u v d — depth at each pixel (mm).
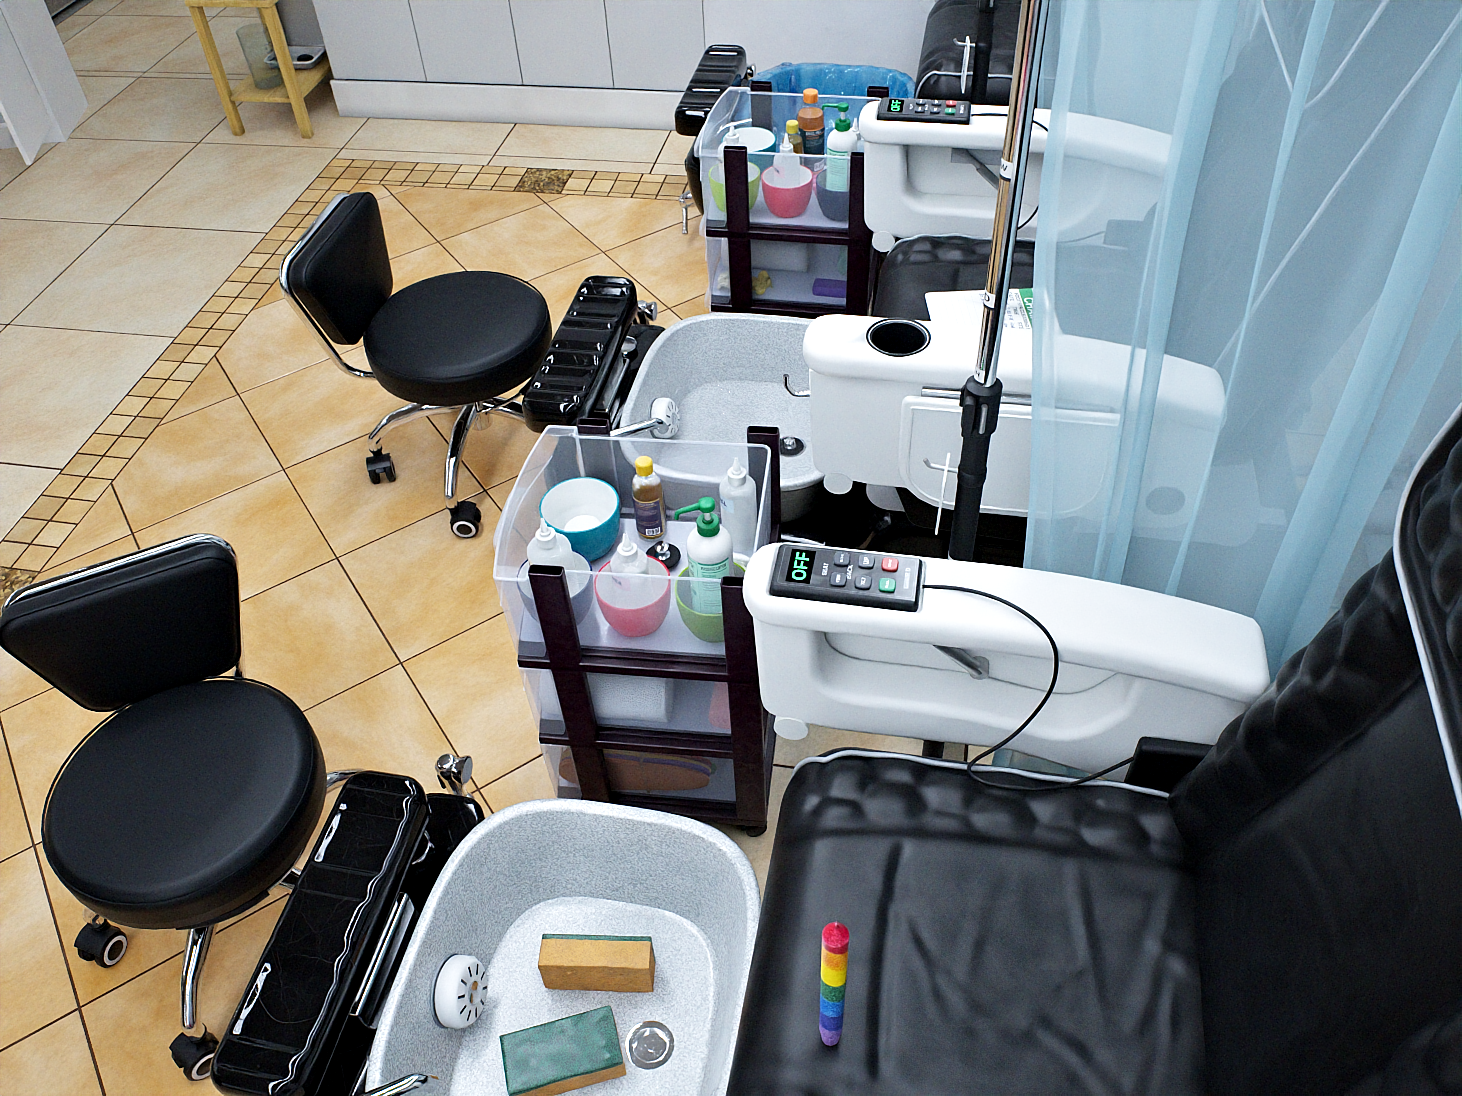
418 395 2335
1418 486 917
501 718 2178
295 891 1462
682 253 3279
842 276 2674
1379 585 987
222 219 3545
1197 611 1310
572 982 1566
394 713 2196
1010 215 1158
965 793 1335
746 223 2462
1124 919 1222
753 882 1517
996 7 2223
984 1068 1120
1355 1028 903
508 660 2275
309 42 4120
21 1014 1808
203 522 2591
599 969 1534
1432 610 860
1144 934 1209
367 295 2412
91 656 1677
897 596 1299
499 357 2327
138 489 2680
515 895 1654
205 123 4029
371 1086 1353
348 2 3711
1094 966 1191
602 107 3795
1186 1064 1113
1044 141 2078
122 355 3063
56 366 3043
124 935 1862
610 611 1640
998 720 1413
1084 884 1251
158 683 1755
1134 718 1354
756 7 3479
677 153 3697
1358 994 908
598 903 1676
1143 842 1285
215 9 4799
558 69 3742
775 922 1259
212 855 1556
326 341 2377
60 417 2887
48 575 2496
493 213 3485
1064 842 1290
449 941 1537
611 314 2275
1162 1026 1141
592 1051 1481
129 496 2665
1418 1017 845
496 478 2649
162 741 1687
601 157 3701
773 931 1252
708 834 1569
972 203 2242
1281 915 1040
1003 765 1787
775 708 1475
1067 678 1433
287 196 3625
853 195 2368
